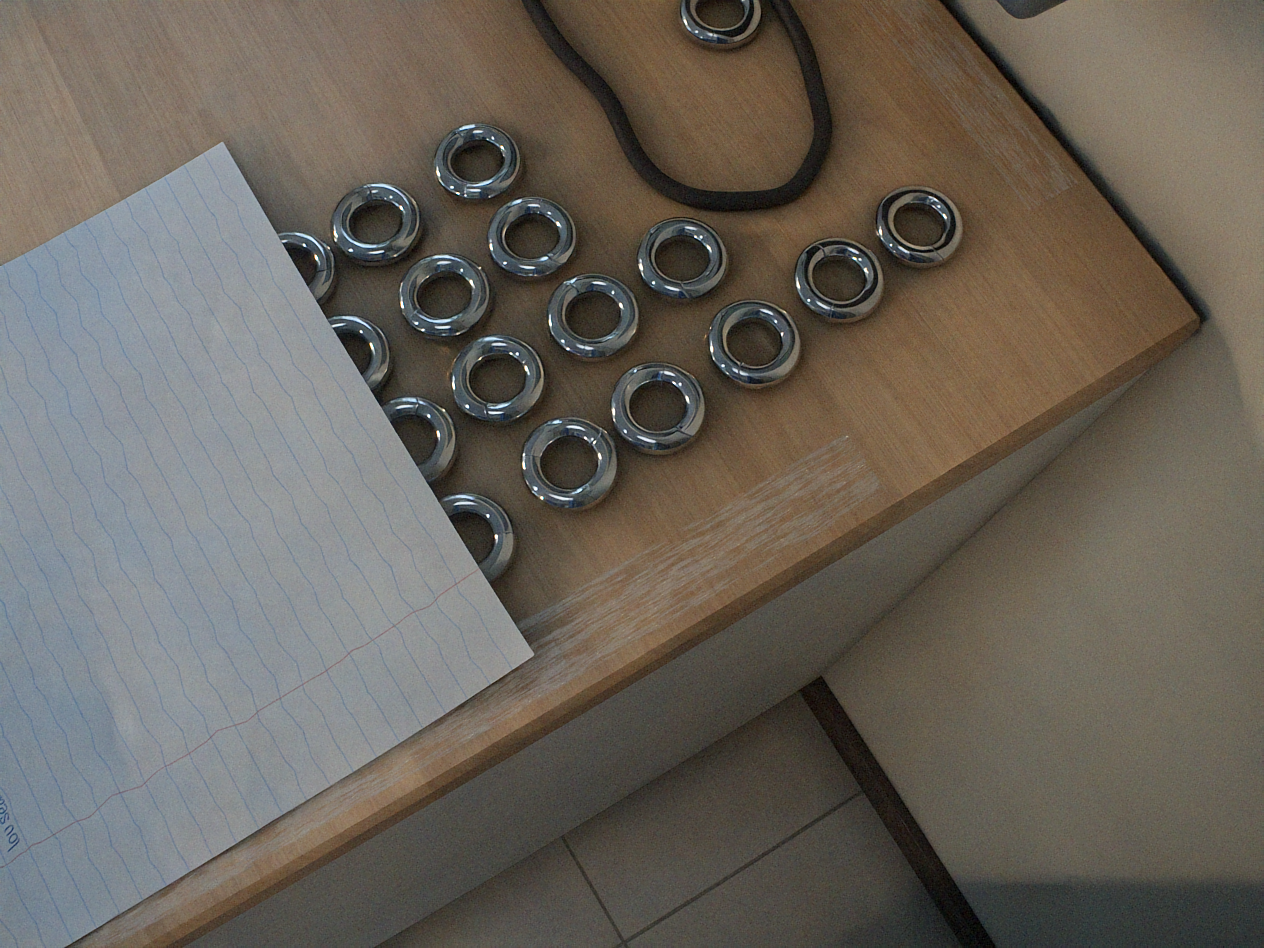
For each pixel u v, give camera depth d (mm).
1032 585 649
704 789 1223
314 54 429
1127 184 412
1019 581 662
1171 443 467
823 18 438
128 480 376
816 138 415
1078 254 409
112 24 433
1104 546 557
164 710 353
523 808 609
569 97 425
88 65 427
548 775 525
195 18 434
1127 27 371
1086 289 405
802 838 1209
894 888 1194
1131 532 528
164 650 359
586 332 396
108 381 387
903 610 864
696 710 667
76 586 365
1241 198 365
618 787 926
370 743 351
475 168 415
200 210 404
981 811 936
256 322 387
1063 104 421
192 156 415
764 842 1207
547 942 1173
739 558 372
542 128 421
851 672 1077
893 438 386
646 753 754
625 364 392
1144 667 579
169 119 420
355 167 414
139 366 388
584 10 437
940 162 419
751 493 379
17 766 347
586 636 364
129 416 383
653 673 409
